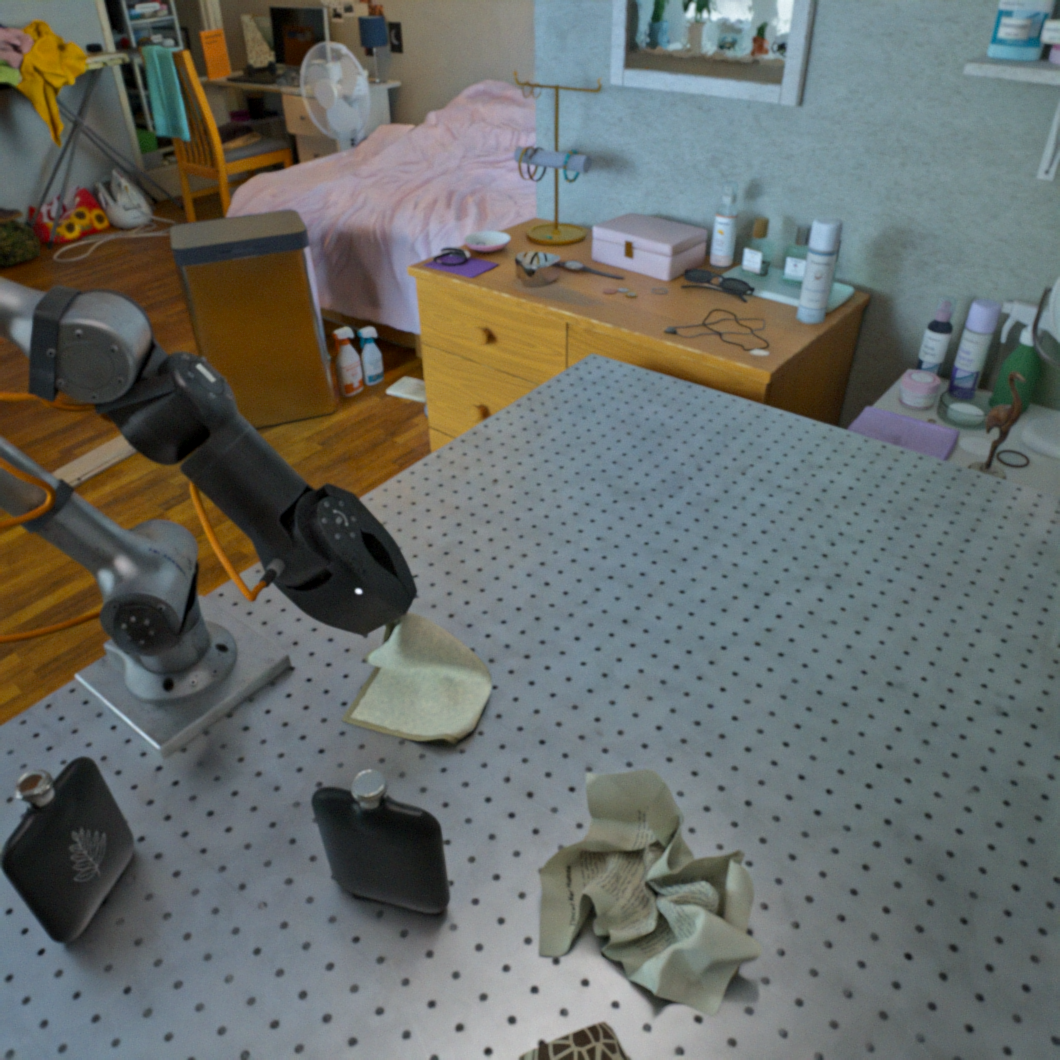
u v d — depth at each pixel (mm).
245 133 4574
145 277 4183
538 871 646
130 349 589
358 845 575
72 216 4722
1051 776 703
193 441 645
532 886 634
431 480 1089
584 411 1230
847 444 1143
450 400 1825
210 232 2612
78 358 580
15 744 750
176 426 627
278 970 586
